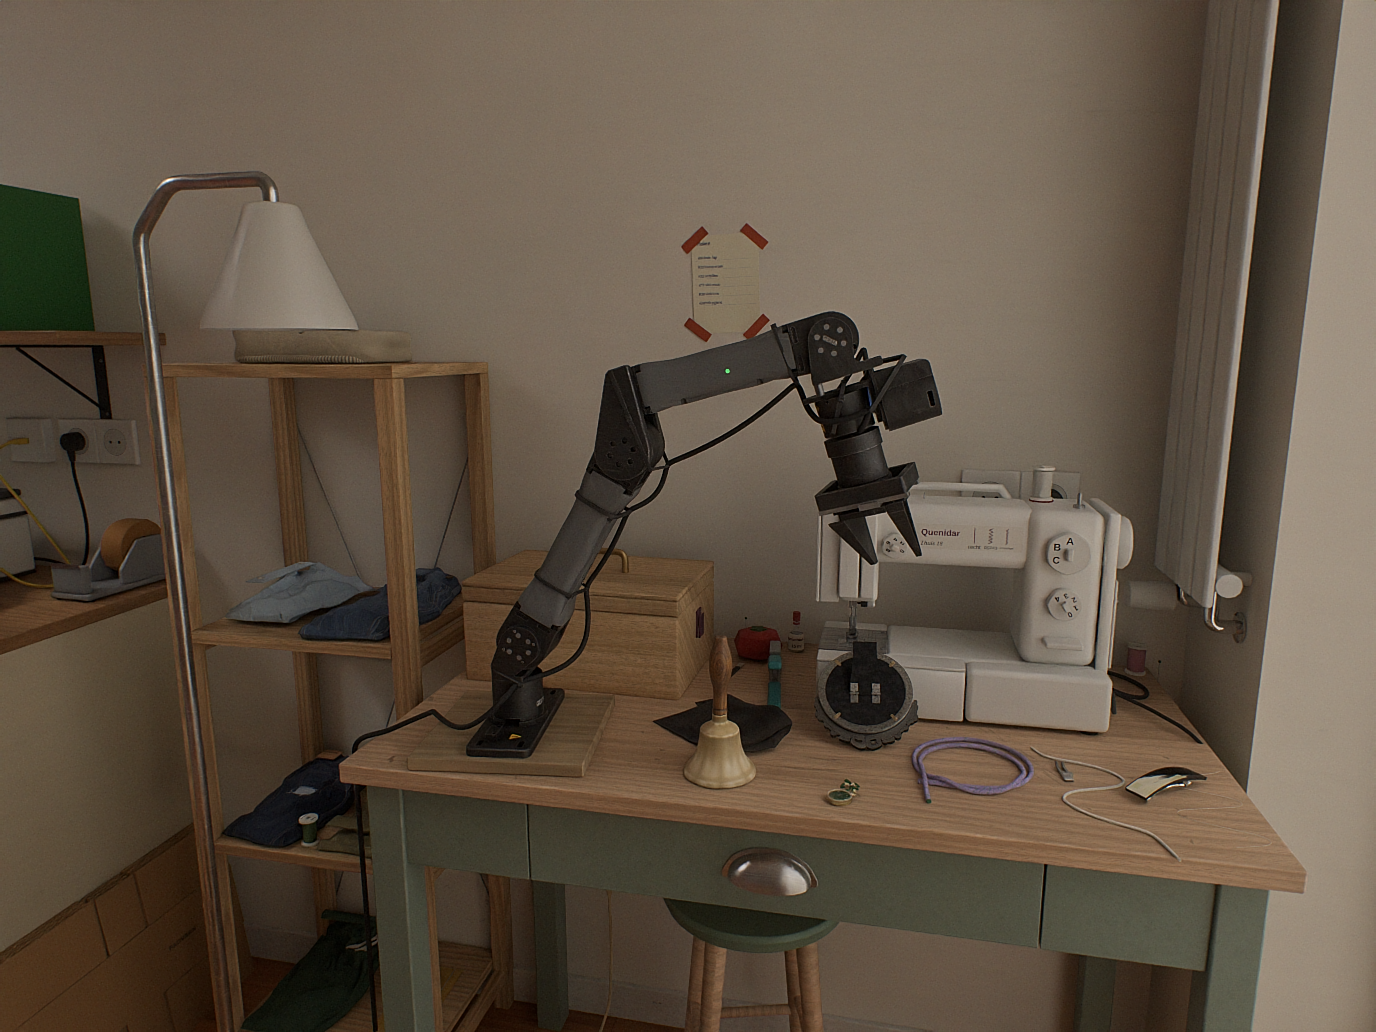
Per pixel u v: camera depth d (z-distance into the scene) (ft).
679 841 3.213
